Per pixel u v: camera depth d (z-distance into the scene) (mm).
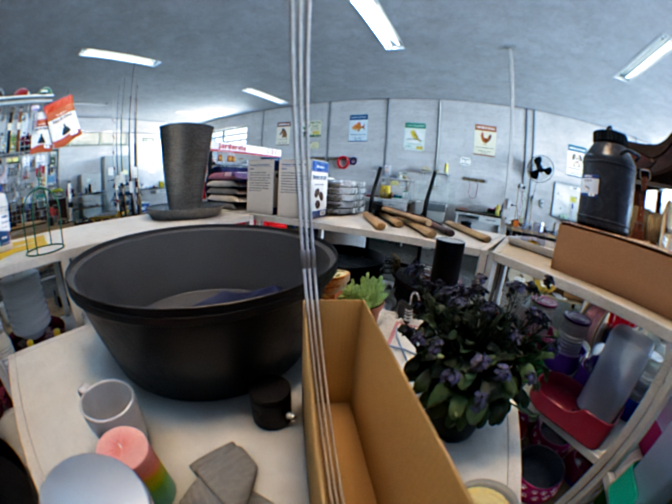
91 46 1728
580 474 455
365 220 1150
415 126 4807
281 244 769
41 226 1184
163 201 7474
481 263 768
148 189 6456
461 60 2730
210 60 3085
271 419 342
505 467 268
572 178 3625
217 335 319
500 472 262
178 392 353
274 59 3270
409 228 1030
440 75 3366
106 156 5116
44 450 163
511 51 2056
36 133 1176
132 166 6214
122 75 2875
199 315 285
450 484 122
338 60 3298
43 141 1261
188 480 236
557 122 3514
